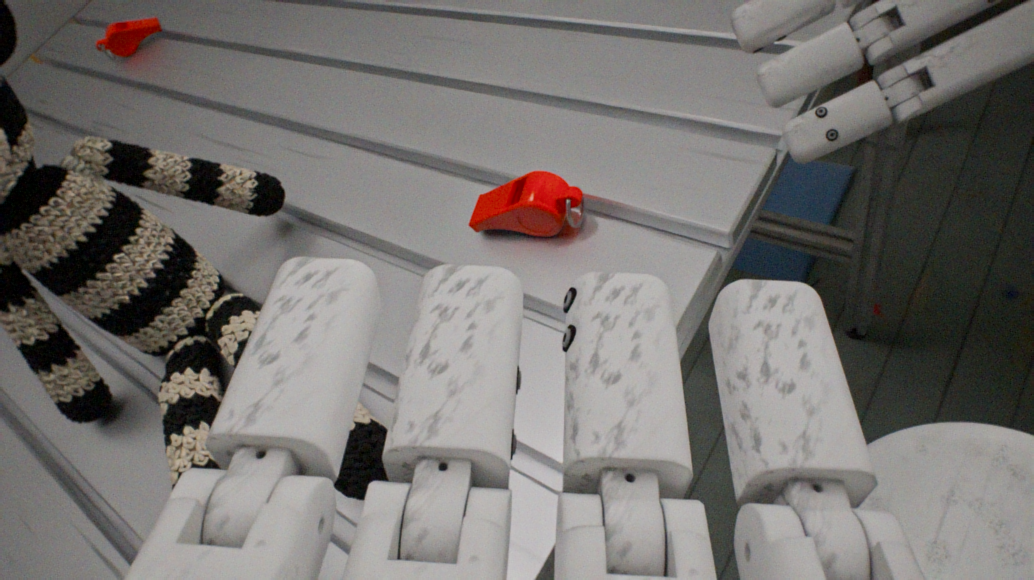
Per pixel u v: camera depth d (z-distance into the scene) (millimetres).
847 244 819
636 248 285
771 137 298
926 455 517
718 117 310
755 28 204
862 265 834
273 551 61
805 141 200
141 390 341
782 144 298
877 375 934
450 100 385
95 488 314
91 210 294
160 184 322
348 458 243
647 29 364
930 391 899
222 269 372
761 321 82
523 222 299
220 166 346
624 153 317
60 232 284
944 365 911
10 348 401
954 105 1131
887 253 1028
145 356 354
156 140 479
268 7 537
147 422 327
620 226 294
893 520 66
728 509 905
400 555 65
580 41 375
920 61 187
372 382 309
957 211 1026
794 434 71
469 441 70
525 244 307
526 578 226
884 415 903
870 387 929
